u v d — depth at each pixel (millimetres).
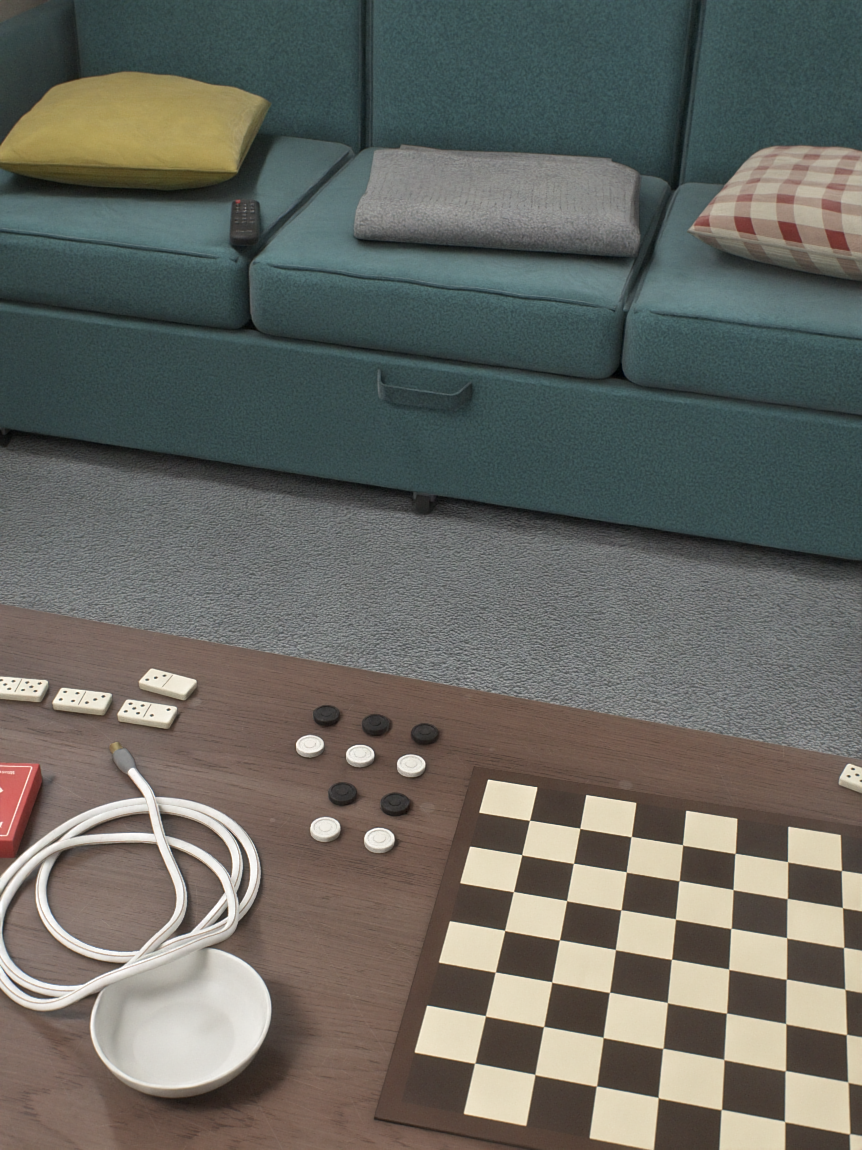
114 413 2537
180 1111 975
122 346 2462
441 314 2283
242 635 2197
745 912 1132
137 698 1338
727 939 1109
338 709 1323
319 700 1342
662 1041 1028
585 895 1143
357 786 1246
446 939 1102
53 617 1440
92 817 1195
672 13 2588
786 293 2236
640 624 2248
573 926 1116
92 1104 977
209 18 2803
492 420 2357
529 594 2308
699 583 2347
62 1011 1041
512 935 1107
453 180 2477
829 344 2153
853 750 2011
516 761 1278
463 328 2286
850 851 1191
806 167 2349
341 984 1068
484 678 2125
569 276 2275
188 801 1214
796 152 2441
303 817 1213
